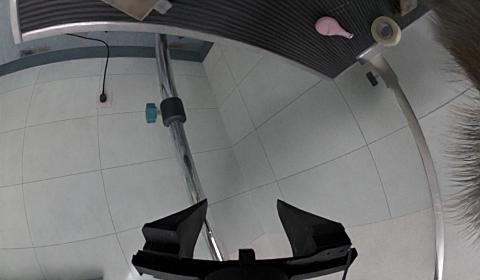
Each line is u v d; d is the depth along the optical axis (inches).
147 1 3.24
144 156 25.21
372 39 10.03
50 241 10.64
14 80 10.09
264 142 29.18
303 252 4.60
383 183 15.38
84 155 19.04
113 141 22.81
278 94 25.44
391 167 14.57
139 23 4.62
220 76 36.42
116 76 26.54
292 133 24.60
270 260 3.79
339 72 14.67
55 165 15.28
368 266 16.23
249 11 6.05
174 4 4.56
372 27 8.09
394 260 13.39
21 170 10.40
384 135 14.92
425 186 11.35
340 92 18.19
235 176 33.92
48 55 16.52
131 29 4.66
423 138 10.11
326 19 6.81
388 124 14.41
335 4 6.33
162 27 5.29
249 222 31.31
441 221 8.19
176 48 38.15
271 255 30.63
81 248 13.68
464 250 5.37
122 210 19.97
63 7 2.04
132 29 4.68
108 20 3.75
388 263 13.98
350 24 8.06
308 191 23.65
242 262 3.28
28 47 11.01
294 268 4.07
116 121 24.15
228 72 34.04
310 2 6.10
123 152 23.28
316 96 20.77
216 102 38.93
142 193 22.81
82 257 13.14
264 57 26.22
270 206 30.09
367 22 7.94
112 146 22.45
